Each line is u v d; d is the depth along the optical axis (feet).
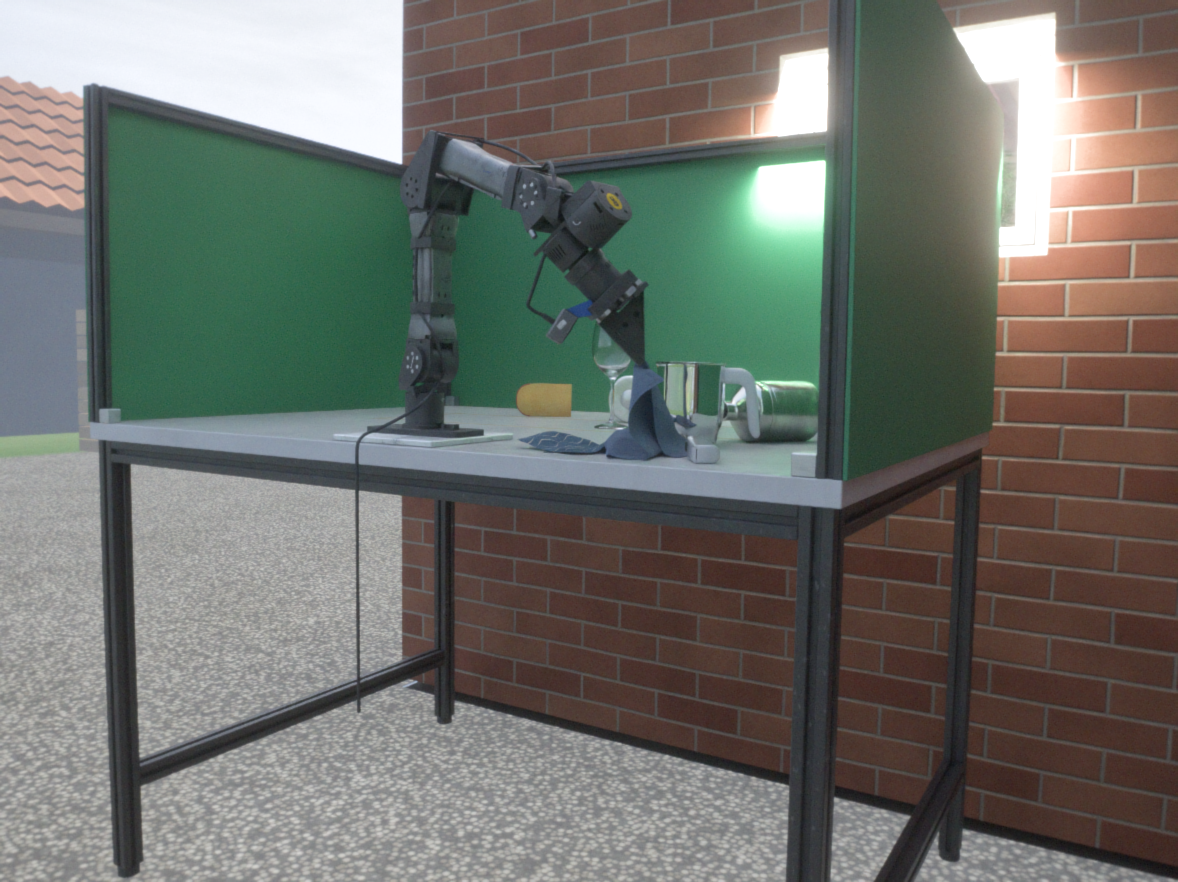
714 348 7.291
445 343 4.767
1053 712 6.484
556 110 8.386
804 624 3.486
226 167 6.612
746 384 4.696
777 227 6.969
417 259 4.659
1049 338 6.377
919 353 4.233
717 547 7.785
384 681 8.058
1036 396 6.440
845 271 3.302
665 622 8.082
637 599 8.217
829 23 3.281
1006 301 6.509
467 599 9.240
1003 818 6.695
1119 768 6.279
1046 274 6.364
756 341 7.106
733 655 7.760
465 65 8.900
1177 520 6.028
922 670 6.950
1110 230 6.143
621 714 8.368
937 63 4.301
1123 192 6.089
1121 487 6.192
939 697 6.894
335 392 7.608
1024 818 6.618
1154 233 6.009
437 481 4.397
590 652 8.507
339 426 5.771
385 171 7.833
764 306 7.057
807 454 3.419
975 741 6.773
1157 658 6.127
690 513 3.745
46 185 28.733
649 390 4.254
